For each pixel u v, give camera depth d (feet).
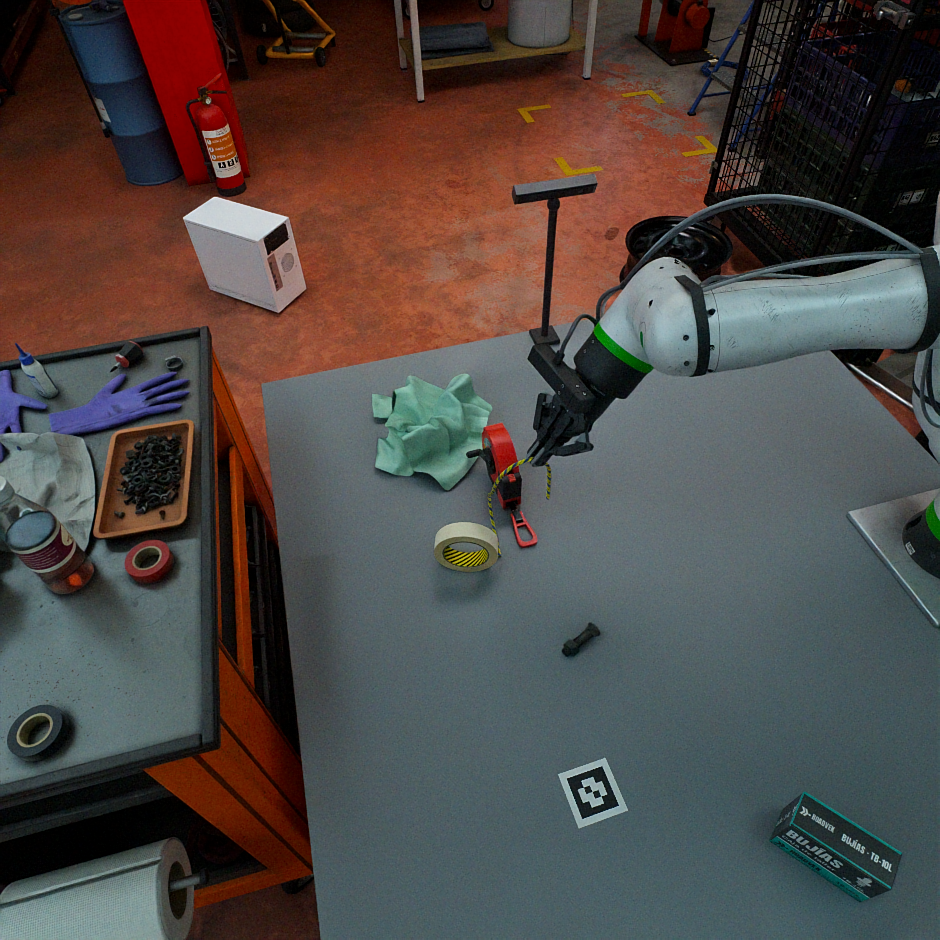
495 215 11.180
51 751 2.668
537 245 10.566
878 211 7.889
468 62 13.960
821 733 3.374
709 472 4.475
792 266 2.528
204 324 9.518
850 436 4.643
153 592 3.145
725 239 9.464
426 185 11.898
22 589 3.176
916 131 7.425
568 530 4.208
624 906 2.930
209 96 11.176
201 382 4.018
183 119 11.328
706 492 4.368
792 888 2.954
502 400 4.971
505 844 3.097
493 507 4.340
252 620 4.495
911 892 2.932
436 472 4.411
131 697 2.823
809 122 8.497
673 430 4.728
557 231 10.810
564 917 2.910
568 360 5.234
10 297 10.078
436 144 12.913
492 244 10.622
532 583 3.973
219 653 3.054
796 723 3.409
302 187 11.982
